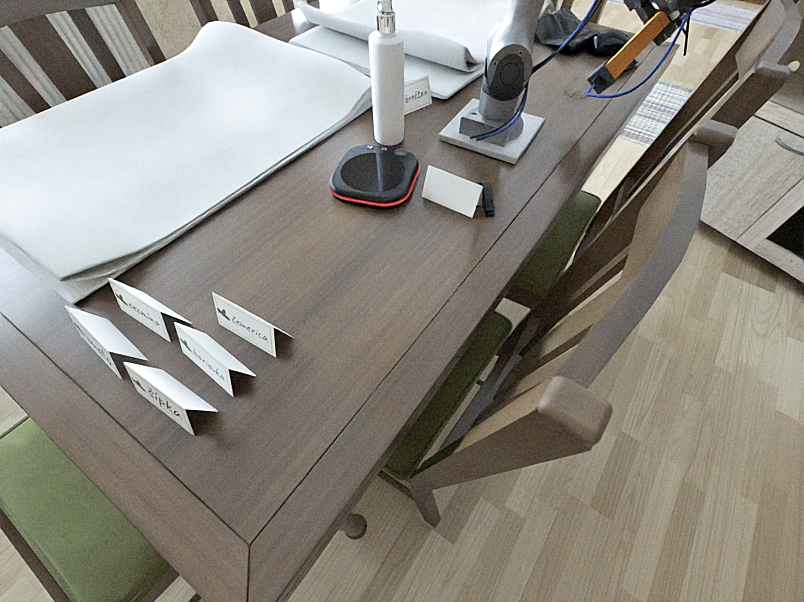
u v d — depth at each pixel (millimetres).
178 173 549
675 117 775
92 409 370
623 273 362
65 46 726
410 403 379
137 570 540
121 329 421
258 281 461
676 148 384
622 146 1981
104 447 350
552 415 199
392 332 424
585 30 874
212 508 324
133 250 465
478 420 522
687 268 1517
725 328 1361
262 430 362
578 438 197
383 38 498
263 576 298
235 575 298
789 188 1300
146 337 416
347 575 938
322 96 664
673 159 381
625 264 375
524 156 612
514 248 499
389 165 561
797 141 1226
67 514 575
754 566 962
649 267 260
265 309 439
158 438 356
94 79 1621
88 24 734
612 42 795
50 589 561
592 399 202
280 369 397
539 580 939
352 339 419
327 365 400
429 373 397
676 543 987
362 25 732
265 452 350
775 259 1435
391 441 358
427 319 435
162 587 601
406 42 712
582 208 980
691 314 1393
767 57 457
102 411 369
